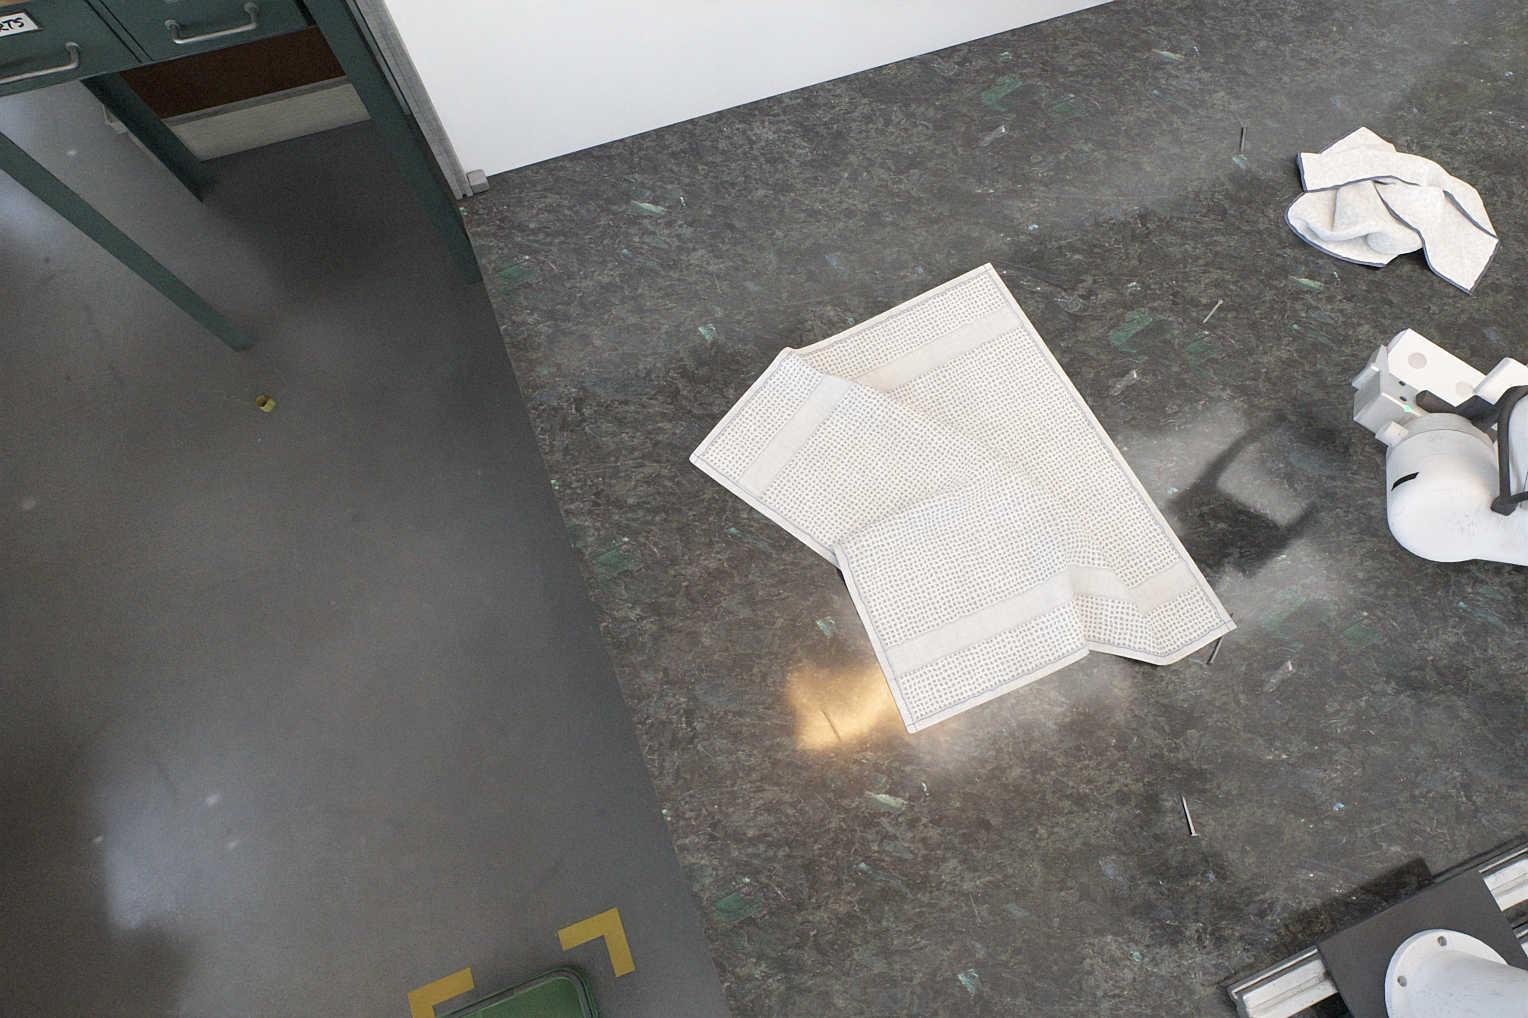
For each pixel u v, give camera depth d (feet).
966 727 2.876
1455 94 3.743
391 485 5.891
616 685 5.615
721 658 2.891
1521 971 2.401
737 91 3.426
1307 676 2.993
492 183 3.339
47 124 6.500
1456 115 3.712
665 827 5.396
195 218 6.359
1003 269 3.368
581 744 5.502
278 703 5.461
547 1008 5.074
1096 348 3.296
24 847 5.160
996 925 2.714
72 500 5.737
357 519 5.813
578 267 3.261
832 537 3.018
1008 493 3.051
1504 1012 2.299
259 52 5.806
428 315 6.254
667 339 3.200
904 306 3.285
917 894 2.725
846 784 2.804
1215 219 3.492
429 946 5.137
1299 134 3.636
